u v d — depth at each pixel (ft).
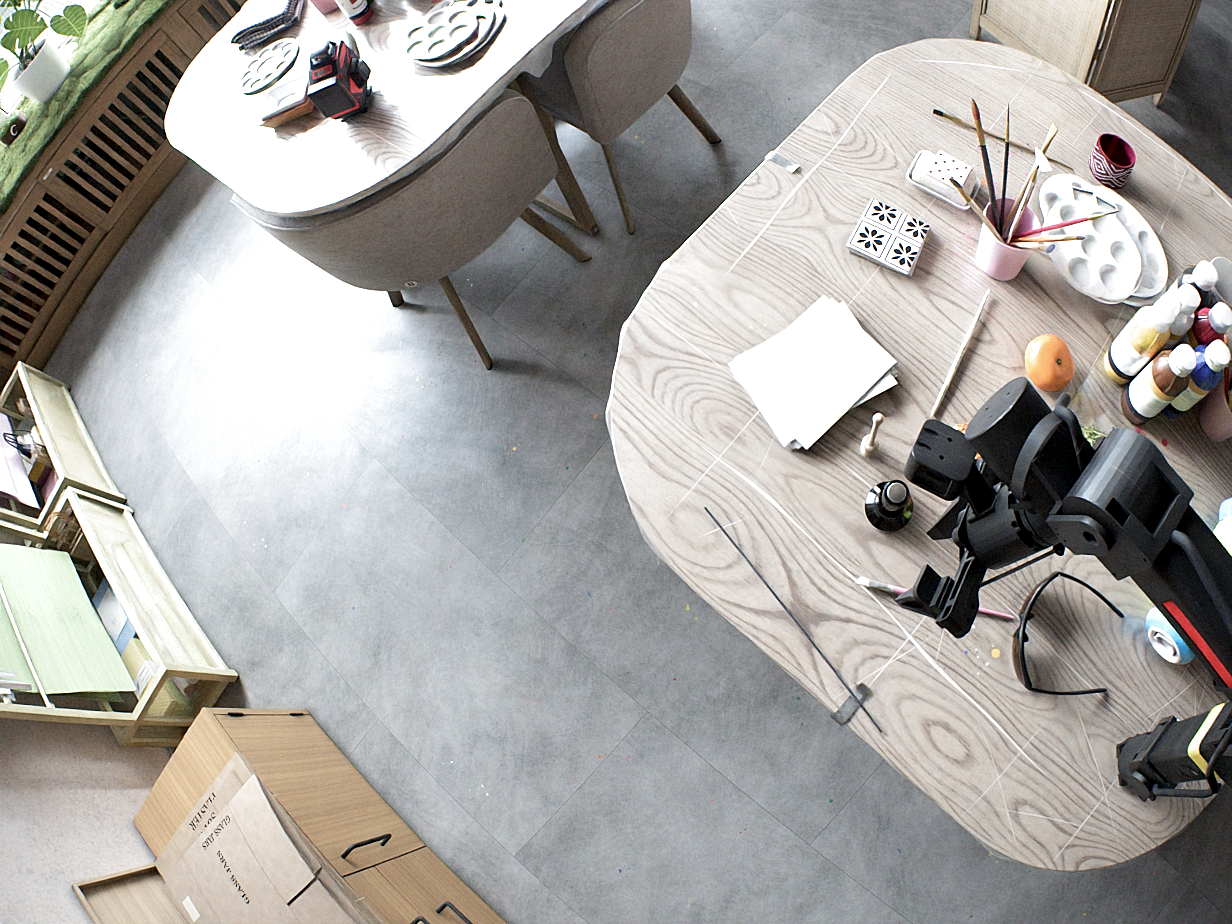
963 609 1.645
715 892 4.625
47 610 5.073
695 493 2.851
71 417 7.203
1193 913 3.408
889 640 2.533
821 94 5.972
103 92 6.399
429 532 5.836
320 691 5.747
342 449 6.245
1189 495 1.088
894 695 2.477
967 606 1.652
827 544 2.678
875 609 2.574
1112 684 2.235
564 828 5.006
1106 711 2.216
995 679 2.386
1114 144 2.583
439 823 5.232
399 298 6.354
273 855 3.602
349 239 4.044
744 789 4.777
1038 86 2.888
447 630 5.599
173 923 3.774
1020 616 2.342
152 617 5.581
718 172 6.005
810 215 3.017
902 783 4.502
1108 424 2.471
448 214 4.179
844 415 2.777
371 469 6.117
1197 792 1.396
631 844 4.862
